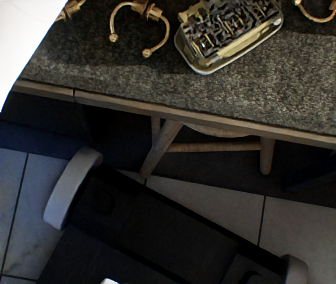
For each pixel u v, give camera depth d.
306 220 1.417
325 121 0.635
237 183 1.420
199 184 1.421
